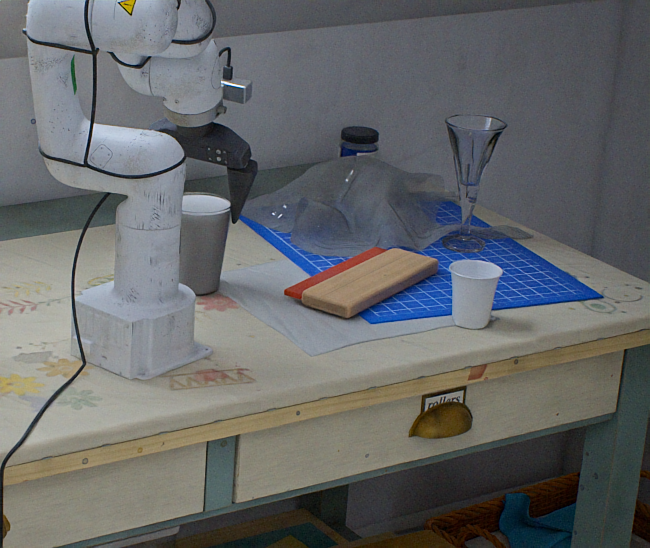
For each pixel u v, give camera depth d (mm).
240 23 2947
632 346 2513
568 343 2442
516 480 3670
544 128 3390
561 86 3376
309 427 2300
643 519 3391
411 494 3532
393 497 3510
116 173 2196
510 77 3306
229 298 2498
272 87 3048
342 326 2419
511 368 2408
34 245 2664
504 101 3318
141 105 2930
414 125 3230
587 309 2514
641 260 3446
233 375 2257
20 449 2051
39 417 2123
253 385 2231
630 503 2663
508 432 2486
